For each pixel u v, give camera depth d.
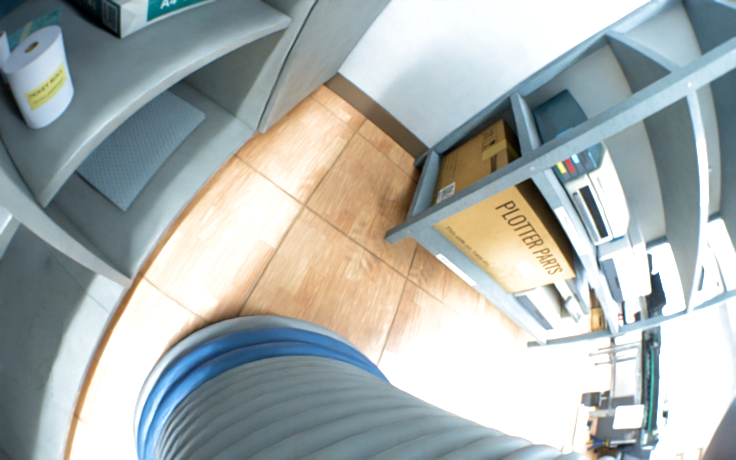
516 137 0.765
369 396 0.235
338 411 0.189
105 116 0.144
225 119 0.548
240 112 0.548
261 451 0.132
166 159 0.441
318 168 0.786
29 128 0.081
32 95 0.061
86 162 0.319
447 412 0.218
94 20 0.125
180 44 0.207
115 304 0.313
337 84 0.905
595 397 1.529
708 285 1.790
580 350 1.812
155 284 0.442
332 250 0.726
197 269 0.509
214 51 0.234
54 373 0.178
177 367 0.294
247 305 0.552
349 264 0.742
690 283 0.419
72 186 0.291
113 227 0.343
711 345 1.290
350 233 0.778
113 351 0.336
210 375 0.278
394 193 0.939
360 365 0.408
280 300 0.601
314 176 0.769
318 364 0.327
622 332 0.753
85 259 0.182
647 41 0.303
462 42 0.636
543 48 0.536
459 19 0.578
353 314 0.698
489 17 0.536
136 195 0.386
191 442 0.152
